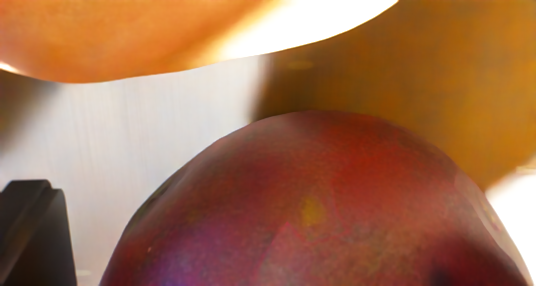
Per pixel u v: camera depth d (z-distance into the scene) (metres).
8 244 0.110
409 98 0.162
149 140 0.163
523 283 0.132
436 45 0.156
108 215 0.173
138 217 0.133
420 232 0.119
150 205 0.133
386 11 0.151
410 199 0.120
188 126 0.162
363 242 0.114
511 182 0.177
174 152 0.165
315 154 0.121
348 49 0.155
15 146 0.161
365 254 0.114
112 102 0.157
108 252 0.179
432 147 0.134
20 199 0.121
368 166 0.121
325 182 0.117
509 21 0.154
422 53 0.157
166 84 0.156
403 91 0.161
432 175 0.126
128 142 0.163
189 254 0.116
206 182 0.122
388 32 0.154
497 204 0.180
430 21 0.153
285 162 0.120
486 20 0.154
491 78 0.161
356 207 0.116
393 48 0.156
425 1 0.150
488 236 0.129
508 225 0.184
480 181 0.176
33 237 0.114
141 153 0.164
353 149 0.123
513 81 0.162
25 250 0.111
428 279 0.118
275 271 0.112
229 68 0.155
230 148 0.127
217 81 0.156
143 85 0.155
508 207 0.181
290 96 0.160
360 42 0.154
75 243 0.176
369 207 0.117
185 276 0.115
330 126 0.127
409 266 0.117
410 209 0.119
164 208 0.125
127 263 0.123
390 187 0.120
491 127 0.168
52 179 0.166
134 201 0.171
